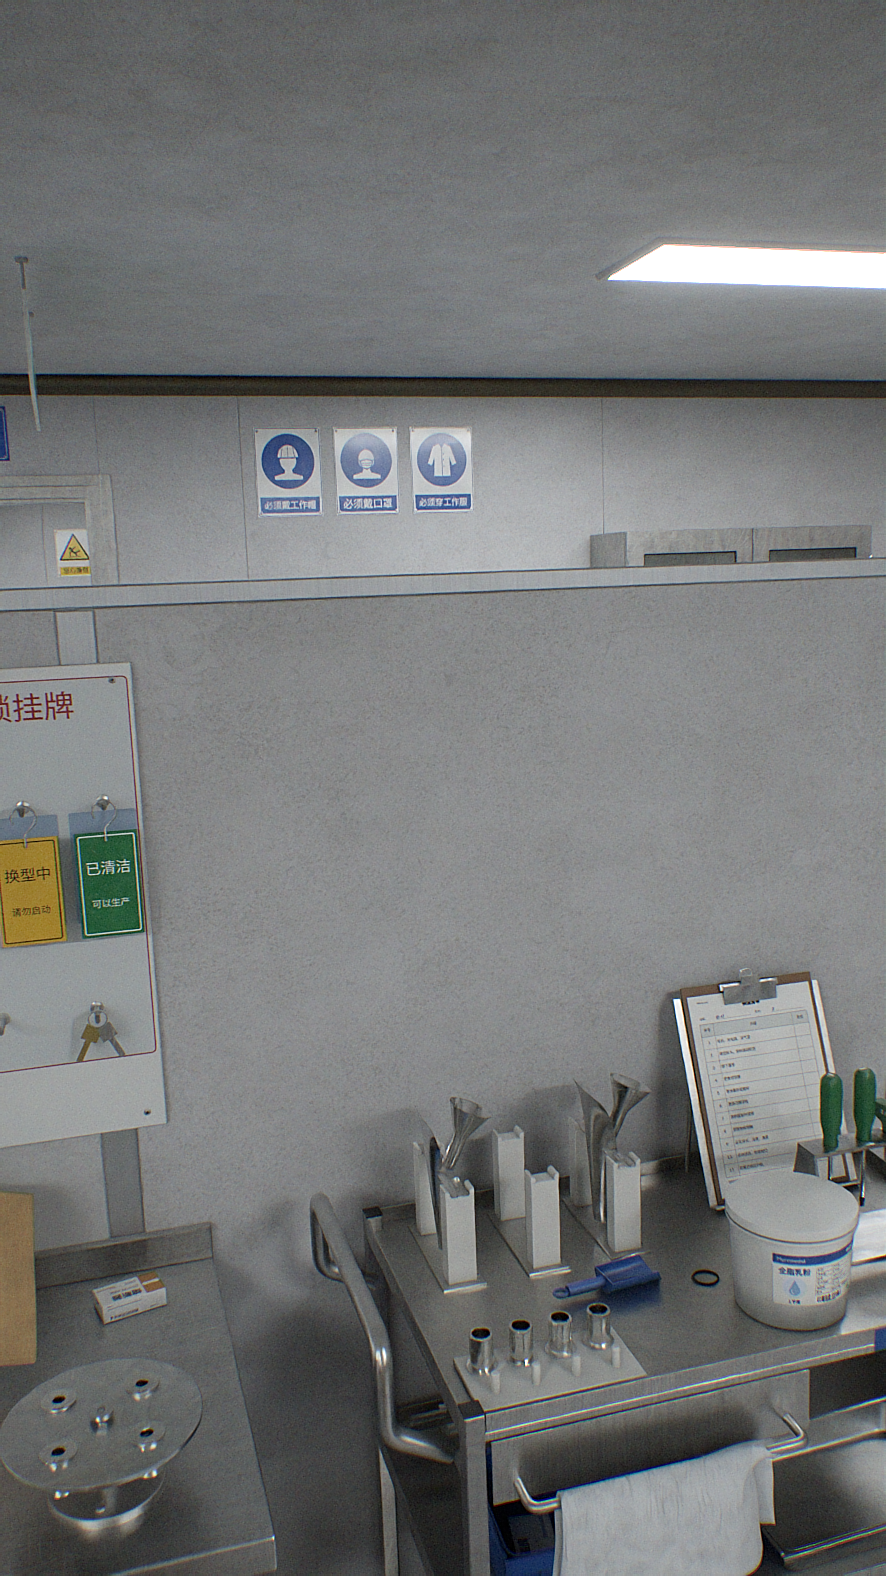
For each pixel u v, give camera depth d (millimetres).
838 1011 2061
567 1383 1466
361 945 1814
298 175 1912
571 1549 1365
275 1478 1906
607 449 4069
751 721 1935
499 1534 1533
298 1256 1861
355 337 3173
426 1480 1801
